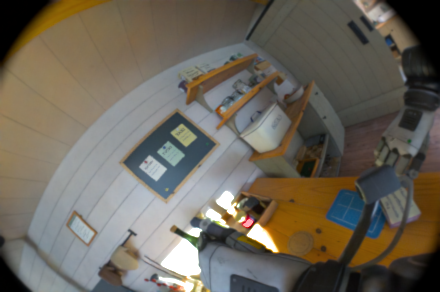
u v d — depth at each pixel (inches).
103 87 18.67
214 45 35.54
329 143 37.08
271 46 38.26
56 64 6.29
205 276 3.21
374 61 13.91
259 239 17.19
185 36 23.75
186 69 28.53
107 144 23.77
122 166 24.16
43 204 13.71
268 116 25.23
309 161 34.36
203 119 32.65
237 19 27.60
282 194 21.43
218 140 33.11
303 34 25.12
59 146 15.94
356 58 18.64
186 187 28.98
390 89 15.18
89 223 19.25
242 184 33.70
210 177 31.13
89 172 21.32
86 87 14.86
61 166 18.05
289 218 15.99
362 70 20.15
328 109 37.35
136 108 27.07
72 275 12.09
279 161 26.26
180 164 28.90
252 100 39.23
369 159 25.66
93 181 21.47
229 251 3.38
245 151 35.33
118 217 22.50
